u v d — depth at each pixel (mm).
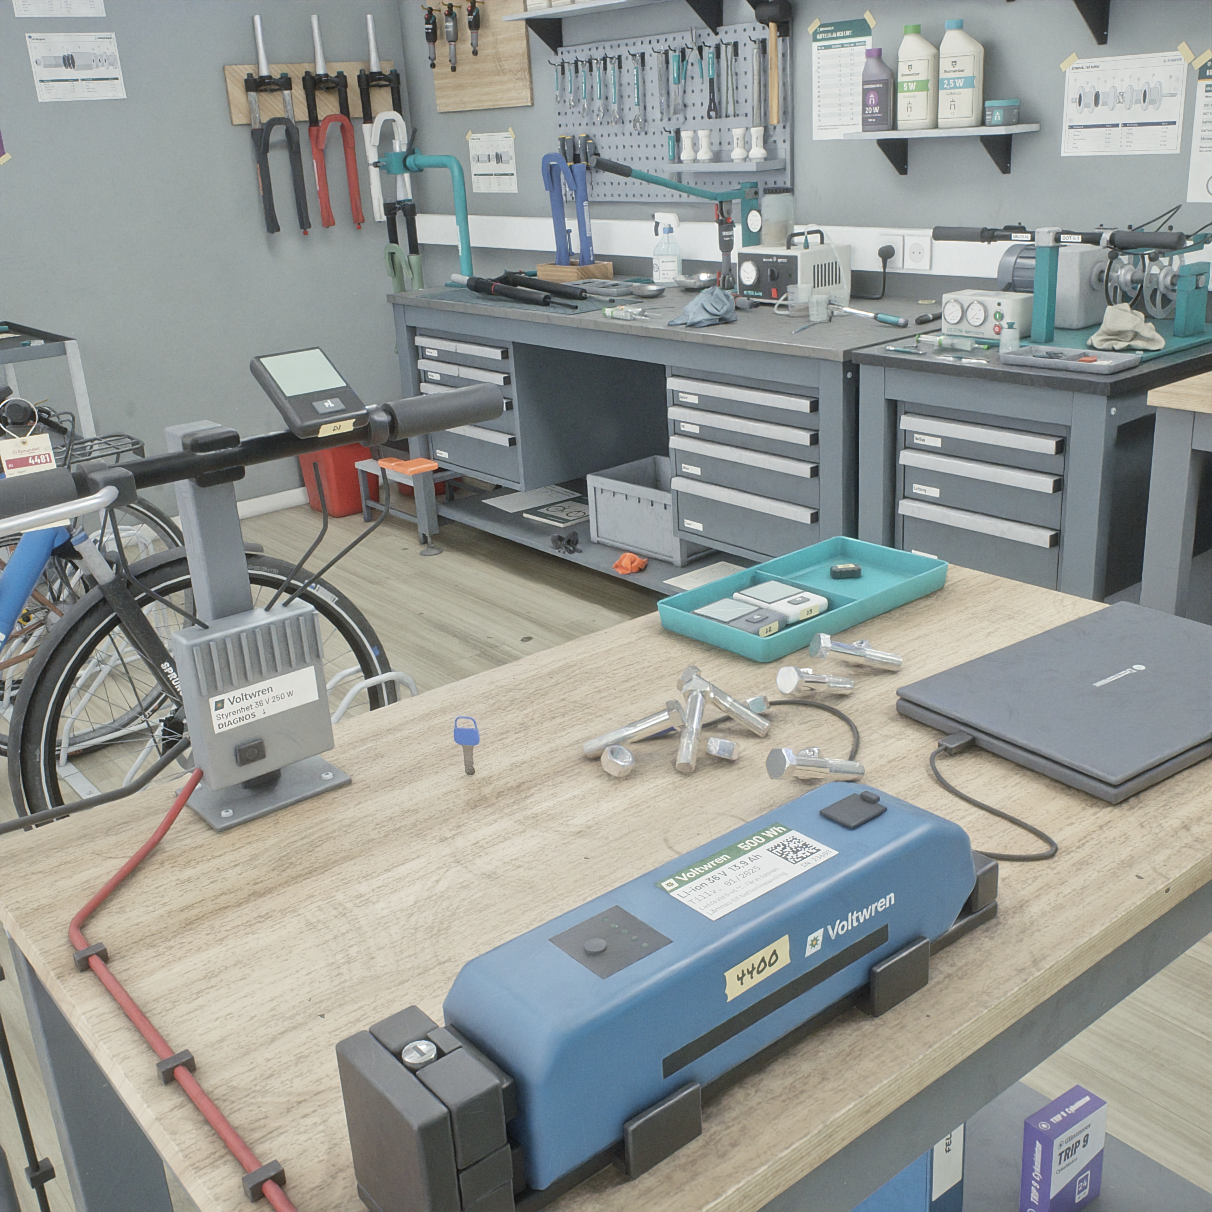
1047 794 1032
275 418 5255
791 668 1165
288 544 4893
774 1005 738
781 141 3806
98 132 4597
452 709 1249
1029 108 3196
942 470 2807
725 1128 716
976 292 2907
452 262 5347
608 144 4393
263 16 4855
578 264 4334
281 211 5070
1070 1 3047
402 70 5243
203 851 1028
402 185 4659
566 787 1090
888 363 2819
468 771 1119
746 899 734
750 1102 733
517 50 4642
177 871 1003
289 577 1061
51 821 2338
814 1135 711
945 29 3217
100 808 1106
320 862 1002
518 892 946
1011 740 1073
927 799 1036
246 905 952
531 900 936
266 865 1003
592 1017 651
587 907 737
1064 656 1215
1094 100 3062
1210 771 1051
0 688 3592
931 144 3437
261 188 4912
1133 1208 1454
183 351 4962
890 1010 800
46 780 2325
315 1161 712
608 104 4341
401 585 4377
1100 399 2466
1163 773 1033
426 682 3601
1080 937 857
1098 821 990
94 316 4733
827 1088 740
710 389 3309
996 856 948
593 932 714
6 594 2224
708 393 3317
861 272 3726
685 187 3701
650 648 1361
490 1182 630
